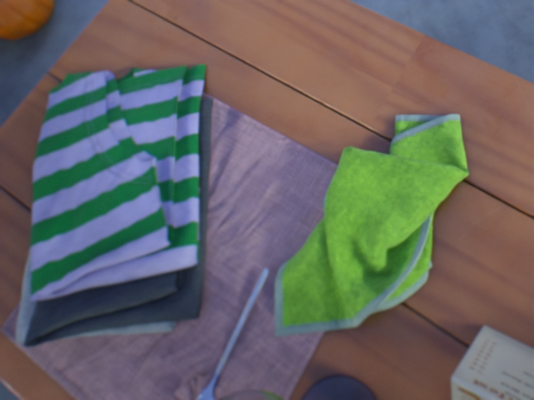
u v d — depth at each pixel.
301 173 0.629
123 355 0.569
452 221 0.583
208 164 0.646
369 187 0.583
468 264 0.563
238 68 0.704
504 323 0.534
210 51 0.721
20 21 1.665
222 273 0.592
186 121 0.658
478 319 0.539
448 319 0.543
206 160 0.647
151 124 0.662
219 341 0.562
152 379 0.555
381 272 0.556
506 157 0.606
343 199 0.581
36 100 0.725
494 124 0.624
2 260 0.634
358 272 0.558
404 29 0.695
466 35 1.535
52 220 0.616
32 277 0.586
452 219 0.584
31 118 0.714
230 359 0.553
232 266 0.594
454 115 0.624
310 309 0.561
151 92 0.689
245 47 0.716
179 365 0.557
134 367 0.562
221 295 0.582
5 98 1.657
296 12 0.729
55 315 0.565
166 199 0.615
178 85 0.684
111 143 0.653
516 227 0.572
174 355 0.562
